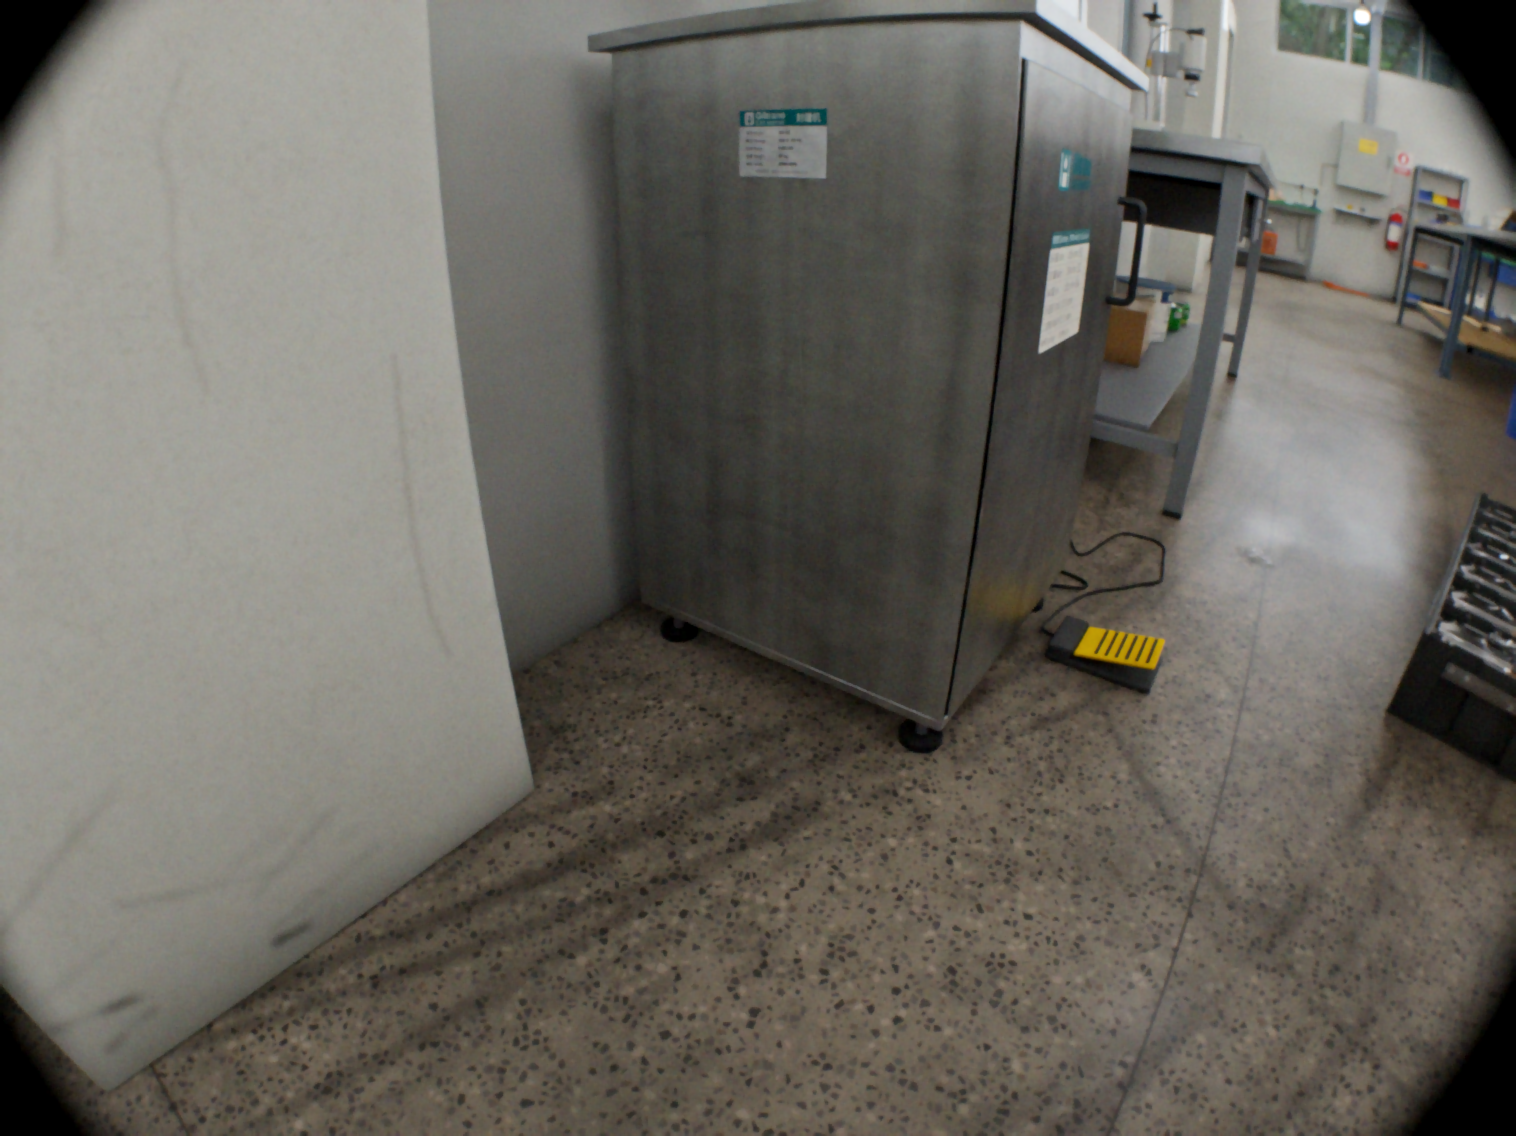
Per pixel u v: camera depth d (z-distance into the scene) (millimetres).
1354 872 751
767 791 928
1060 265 785
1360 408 2536
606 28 885
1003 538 881
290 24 436
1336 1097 521
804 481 907
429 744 763
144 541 479
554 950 726
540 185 900
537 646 1147
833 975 706
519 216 892
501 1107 577
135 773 508
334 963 689
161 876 540
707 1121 576
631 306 963
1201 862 797
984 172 638
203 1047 579
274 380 530
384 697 702
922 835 862
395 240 575
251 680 581
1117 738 994
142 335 436
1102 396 1781
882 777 946
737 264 841
